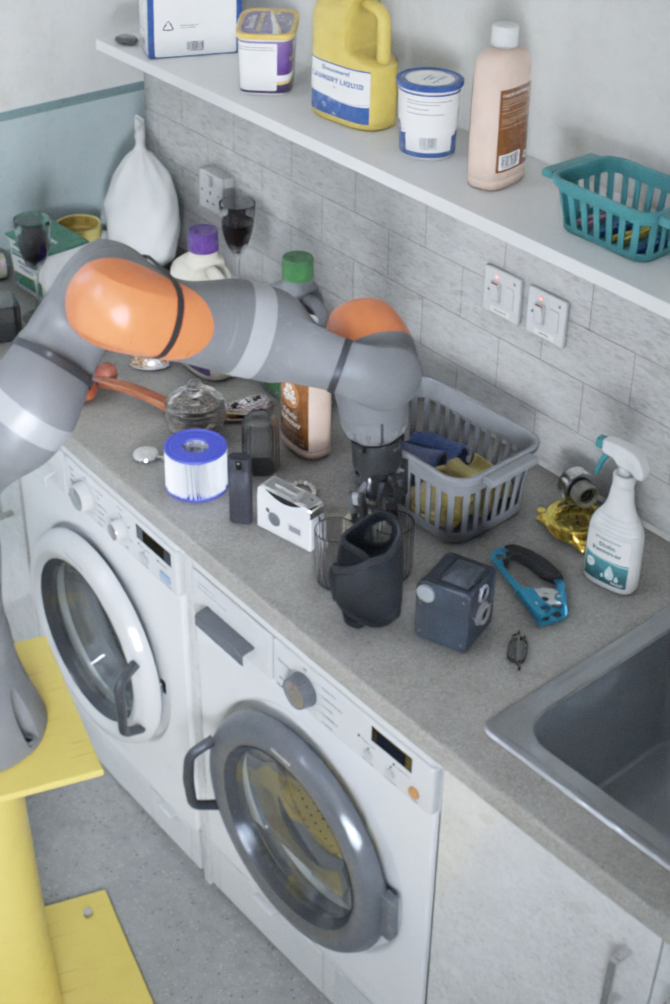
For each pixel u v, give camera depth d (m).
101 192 3.234
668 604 2.143
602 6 2.140
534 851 1.784
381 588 2.012
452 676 1.979
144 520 2.395
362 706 2.007
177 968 2.462
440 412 2.479
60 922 2.525
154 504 2.331
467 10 2.365
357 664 1.995
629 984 1.703
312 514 2.205
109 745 2.850
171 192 3.093
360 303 2.064
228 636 2.231
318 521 2.225
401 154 2.322
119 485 2.397
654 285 1.914
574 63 2.213
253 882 2.494
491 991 1.962
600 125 2.205
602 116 2.197
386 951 2.173
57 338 1.891
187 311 1.852
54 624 2.800
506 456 2.376
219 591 2.252
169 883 2.650
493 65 2.109
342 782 2.146
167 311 1.830
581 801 1.758
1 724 1.952
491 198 2.168
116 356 2.778
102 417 2.570
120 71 3.158
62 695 2.115
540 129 2.307
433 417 2.624
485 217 2.101
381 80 2.375
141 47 2.805
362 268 2.751
